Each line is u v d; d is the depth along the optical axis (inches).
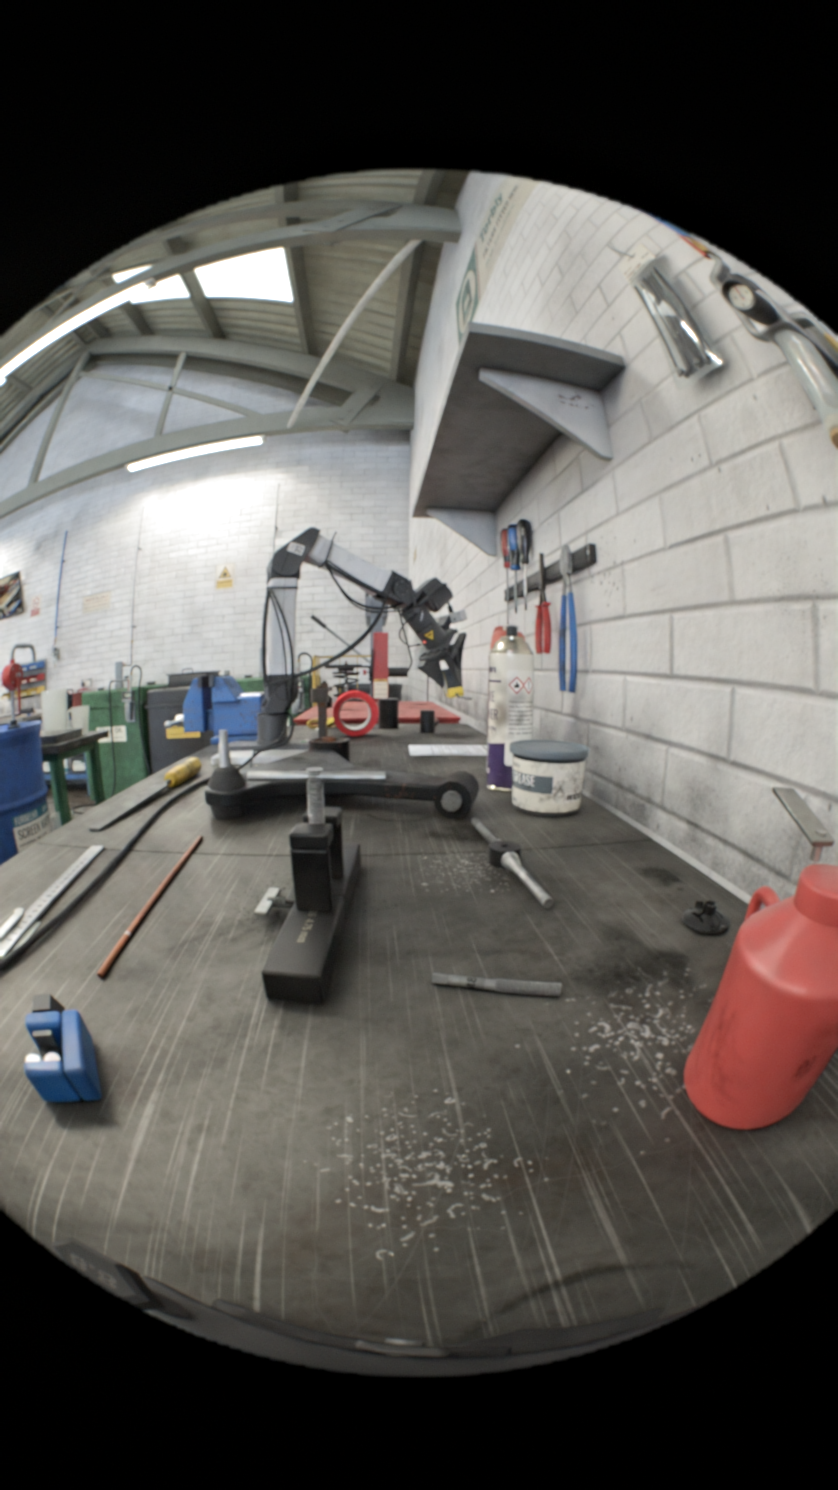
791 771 11.56
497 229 20.94
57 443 133.04
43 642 158.27
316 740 33.45
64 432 131.97
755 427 9.22
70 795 153.88
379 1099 6.45
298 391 145.65
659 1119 5.26
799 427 7.03
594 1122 5.56
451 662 41.54
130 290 29.55
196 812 22.13
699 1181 3.60
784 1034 4.04
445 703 86.91
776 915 5.25
